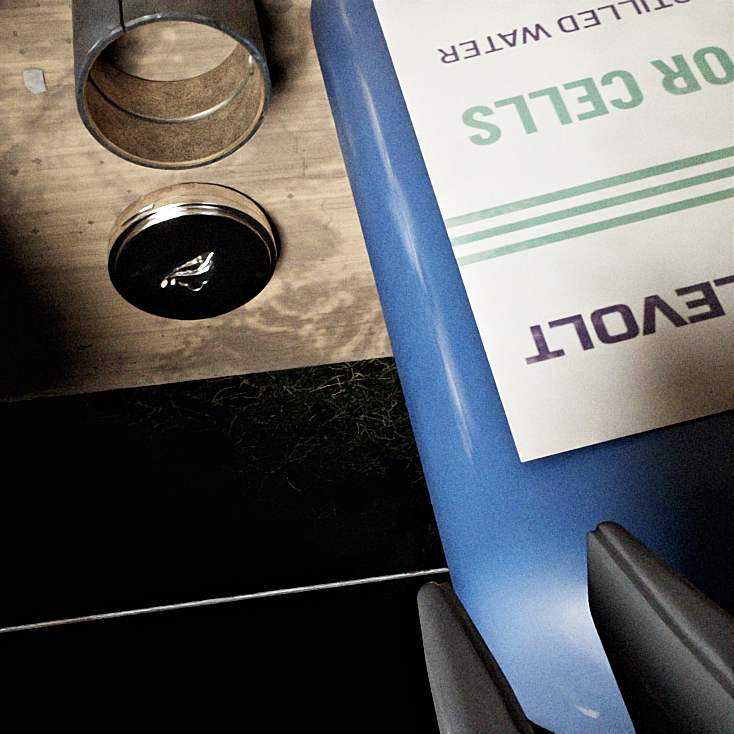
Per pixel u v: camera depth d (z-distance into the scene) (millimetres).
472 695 94
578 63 227
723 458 171
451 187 213
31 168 312
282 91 307
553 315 191
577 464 176
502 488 179
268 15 288
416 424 204
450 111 225
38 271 342
